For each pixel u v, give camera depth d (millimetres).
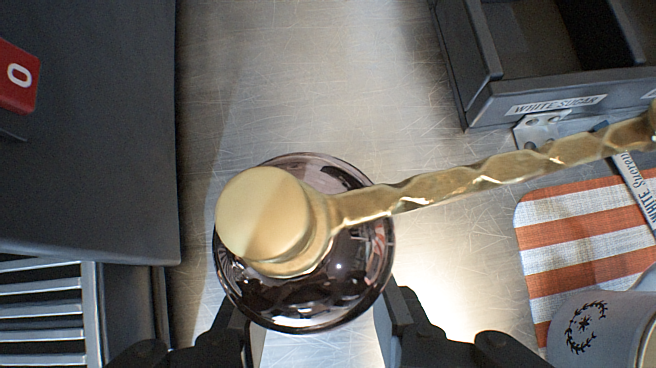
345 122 281
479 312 245
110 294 188
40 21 135
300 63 295
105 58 186
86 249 152
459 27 243
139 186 208
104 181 174
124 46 207
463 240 257
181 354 99
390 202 74
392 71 289
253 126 284
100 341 179
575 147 75
